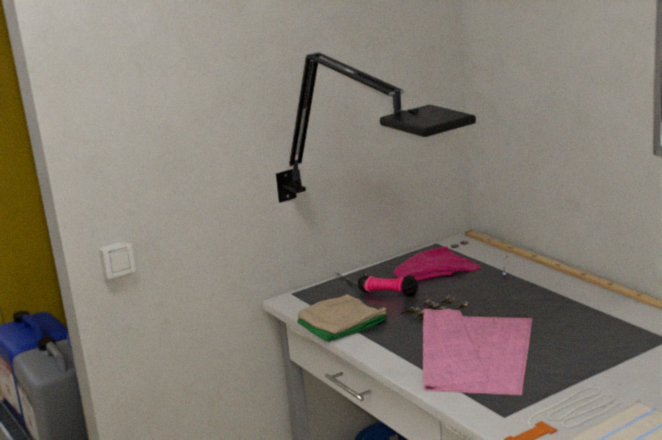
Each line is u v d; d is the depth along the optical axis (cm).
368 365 255.3
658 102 258.9
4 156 396.1
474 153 328.2
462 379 243.8
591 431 218.5
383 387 257.4
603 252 291.0
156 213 275.7
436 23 312.1
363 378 265.0
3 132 393.7
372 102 306.0
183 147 275.4
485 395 236.4
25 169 401.8
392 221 321.3
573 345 255.2
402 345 263.5
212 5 270.1
